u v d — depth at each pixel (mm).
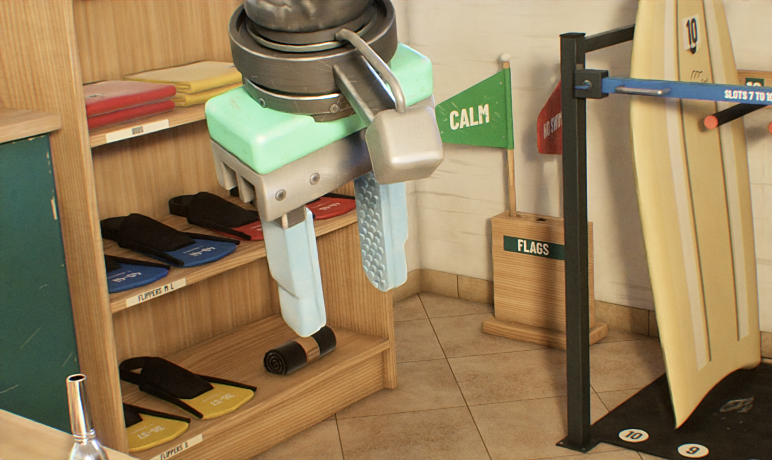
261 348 3296
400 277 519
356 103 413
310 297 492
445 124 3432
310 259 482
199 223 3071
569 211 2814
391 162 392
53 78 2465
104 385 2620
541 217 3598
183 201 3221
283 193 447
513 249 3609
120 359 3159
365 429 3121
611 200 3585
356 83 416
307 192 455
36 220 2397
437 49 3831
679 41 2915
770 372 3296
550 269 3547
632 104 2813
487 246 3901
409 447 3012
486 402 3236
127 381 3128
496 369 3440
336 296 3389
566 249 2844
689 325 2970
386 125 394
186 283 2725
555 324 3584
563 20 3535
